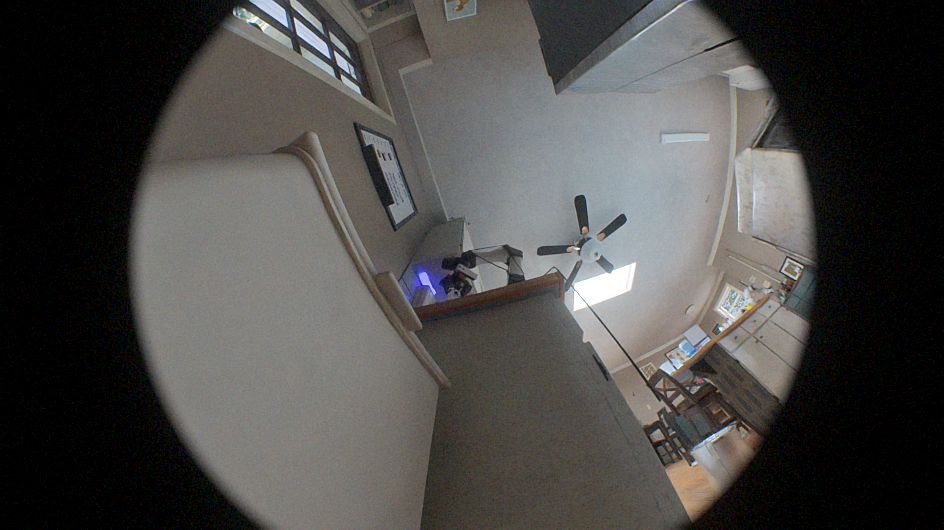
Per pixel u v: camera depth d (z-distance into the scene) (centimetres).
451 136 162.5
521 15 81.9
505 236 210.7
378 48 108.6
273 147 29.7
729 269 198.6
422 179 170.0
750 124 99.4
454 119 155.2
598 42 43.0
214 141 15.8
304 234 10.2
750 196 39.1
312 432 6.3
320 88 45.7
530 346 37.7
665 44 28.9
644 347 350.5
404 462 11.3
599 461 15.2
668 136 148.4
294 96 34.6
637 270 241.2
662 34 24.8
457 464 20.1
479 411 27.8
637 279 249.2
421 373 20.3
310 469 5.0
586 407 22.8
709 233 215.8
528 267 229.7
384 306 17.1
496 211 197.7
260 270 6.8
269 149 28.6
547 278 51.4
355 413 9.6
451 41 103.1
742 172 37.7
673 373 114.8
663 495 8.1
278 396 5.6
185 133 10.4
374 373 13.1
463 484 17.3
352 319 12.9
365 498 6.5
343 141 59.9
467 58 127.8
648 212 199.6
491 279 235.3
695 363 108.1
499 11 76.8
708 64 31.5
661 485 9.1
